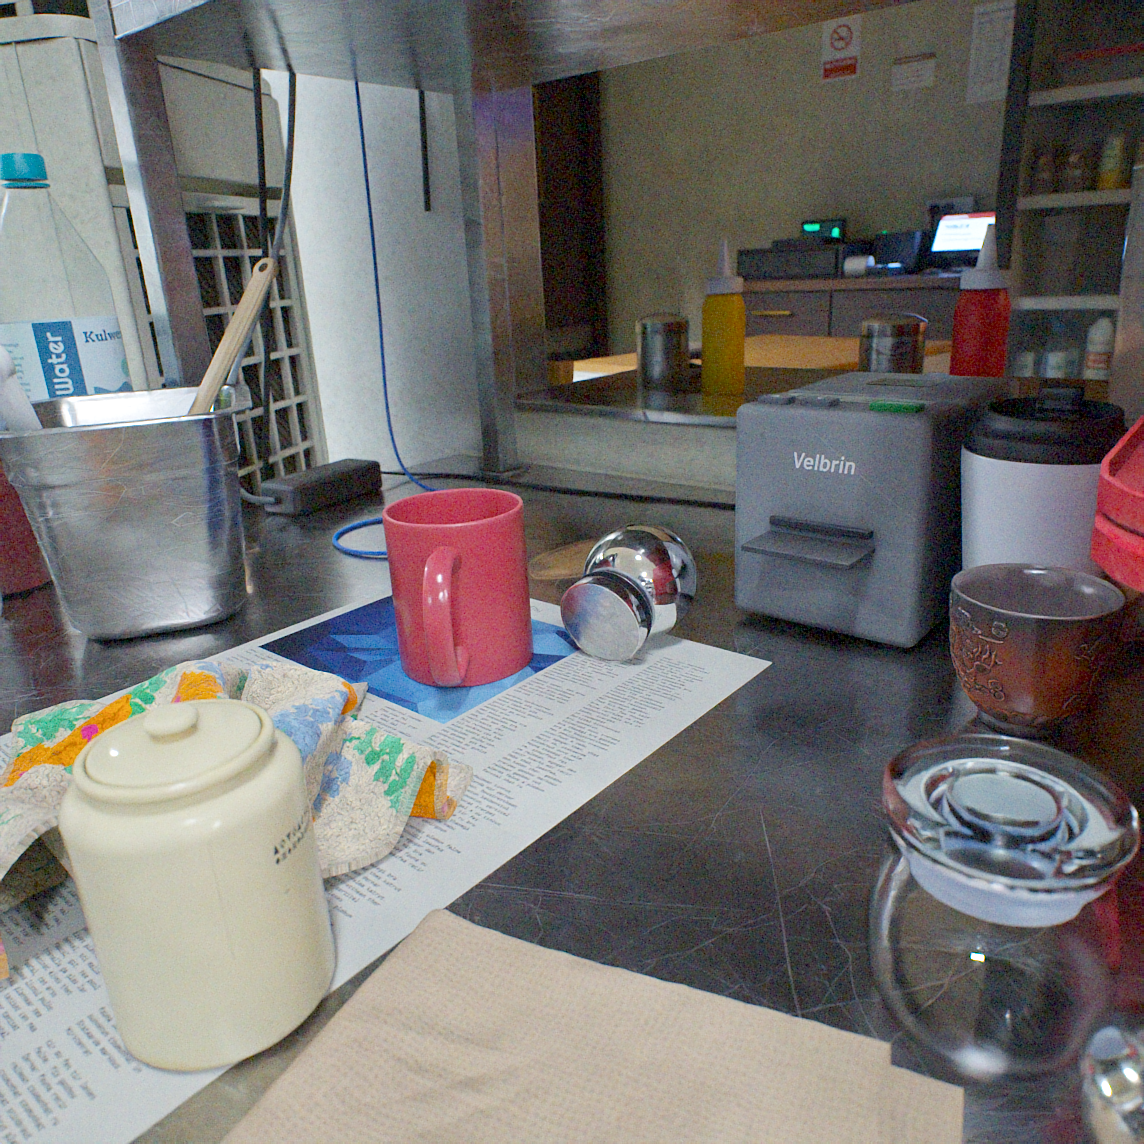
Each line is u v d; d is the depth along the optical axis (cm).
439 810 38.3
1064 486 44.3
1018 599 46.0
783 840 36.5
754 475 55.0
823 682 49.5
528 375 110.8
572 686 50.5
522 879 35.0
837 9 64.7
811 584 54.6
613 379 129.8
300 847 27.7
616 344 437.6
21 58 79.5
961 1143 23.9
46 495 54.3
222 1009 26.5
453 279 107.7
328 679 41.0
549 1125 24.5
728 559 70.1
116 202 84.4
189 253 69.6
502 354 97.7
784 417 52.6
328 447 134.4
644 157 398.6
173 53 67.5
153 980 25.8
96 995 30.3
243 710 28.5
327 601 65.5
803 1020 26.5
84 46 79.5
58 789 36.0
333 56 71.1
